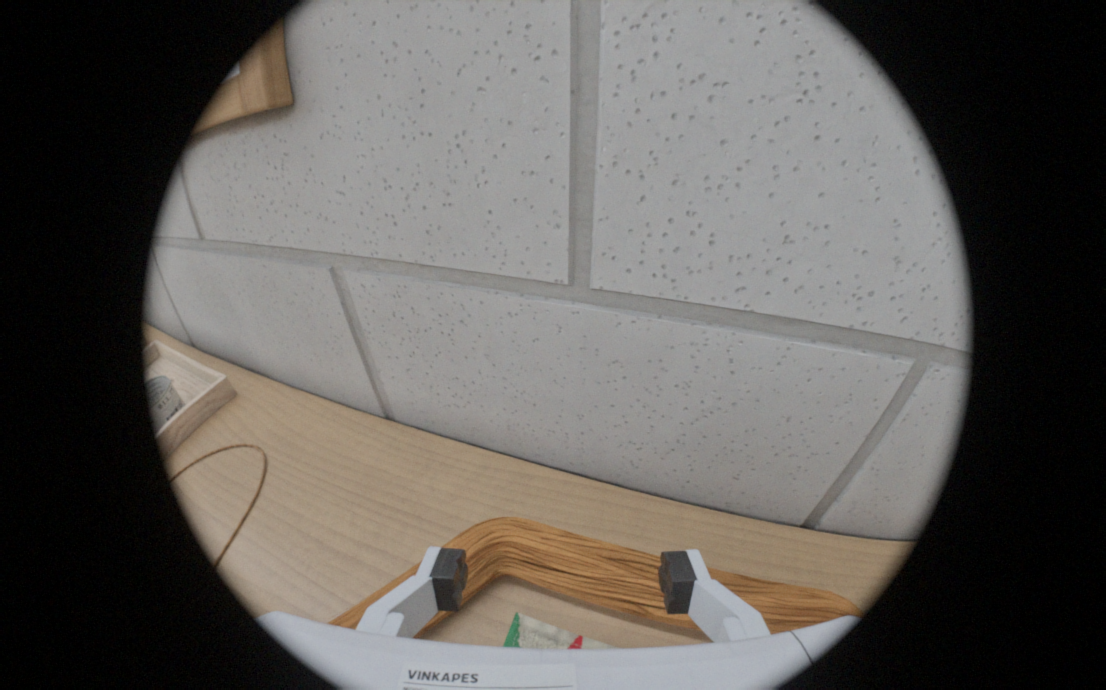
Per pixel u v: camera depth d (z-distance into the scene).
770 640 0.088
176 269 0.379
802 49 0.125
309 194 0.246
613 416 0.268
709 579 0.121
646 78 0.151
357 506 0.289
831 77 0.127
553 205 0.196
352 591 0.232
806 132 0.141
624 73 0.152
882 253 0.155
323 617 0.215
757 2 0.121
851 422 0.207
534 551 0.228
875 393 0.192
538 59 0.159
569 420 0.286
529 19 0.150
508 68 0.165
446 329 0.275
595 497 0.299
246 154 0.245
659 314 0.215
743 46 0.132
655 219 0.183
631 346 0.230
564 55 0.155
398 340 0.301
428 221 0.227
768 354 0.203
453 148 0.196
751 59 0.134
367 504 0.291
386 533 0.271
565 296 0.228
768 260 0.175
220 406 0.374
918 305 0.160
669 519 0.282
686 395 0.237
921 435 0.195
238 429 0.351
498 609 0.228
